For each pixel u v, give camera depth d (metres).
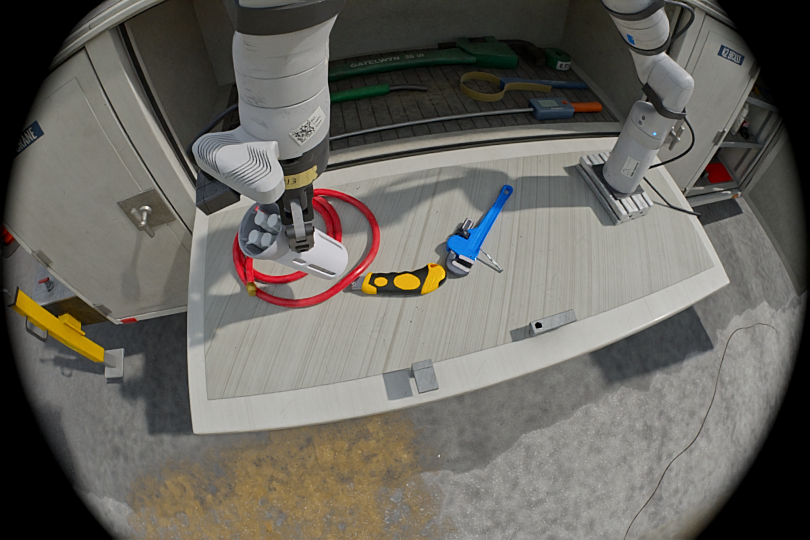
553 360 0.577
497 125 0.895
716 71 0.663
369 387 0.560
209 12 0.790
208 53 0.914
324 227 0.711
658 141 0.562
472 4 0.993
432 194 0.751
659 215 0.736
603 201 0.735
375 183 0.766
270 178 0.238
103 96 0.438
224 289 0.642
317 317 0.617
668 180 0.802
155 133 0.565
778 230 1.195
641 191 0.711
